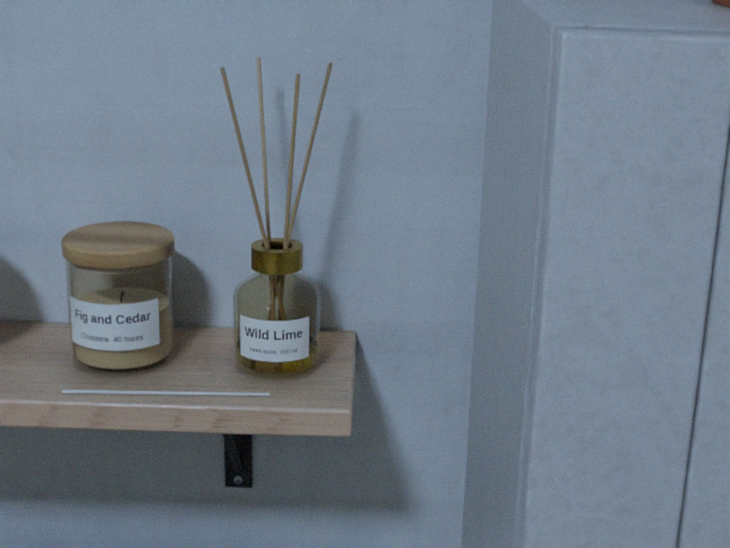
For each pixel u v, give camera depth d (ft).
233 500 3.363
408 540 3.396
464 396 3.249
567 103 1.837
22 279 3.160
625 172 1.870
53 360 2.930
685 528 2.073
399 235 3.105
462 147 3.028
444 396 3.250
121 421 2.710
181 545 3.413
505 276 2.406
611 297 1.937
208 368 2.906
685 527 2.073
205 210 3.091
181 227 3.107
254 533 3.396
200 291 3.163
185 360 2.952
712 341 1.959
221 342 3.074
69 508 3.380
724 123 1.843
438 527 3.381
